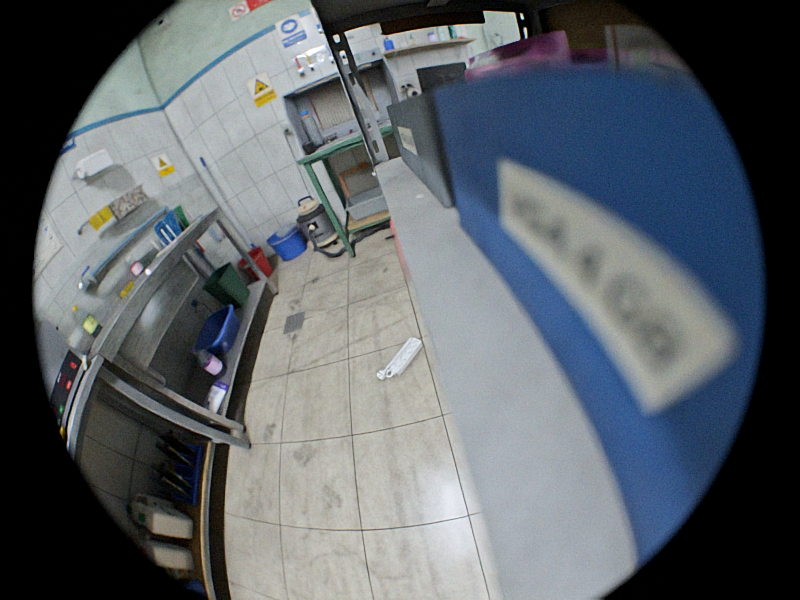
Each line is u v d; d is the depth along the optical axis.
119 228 0.755
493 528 0.055
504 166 0.083
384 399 0.939
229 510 0.638
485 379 0.100
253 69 1.105
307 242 2.302
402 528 0.552
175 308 0.808
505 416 0.085
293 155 1.594
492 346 0.111
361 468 0.746
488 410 0.090
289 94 1.076
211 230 1.645
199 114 1.194
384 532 0.550
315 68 1.243
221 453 0.877
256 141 1.539
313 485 0.720
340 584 0.401
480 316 0.126
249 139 1.509
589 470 0.056
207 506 0.553
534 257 0.088
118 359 0.439
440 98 0.112
